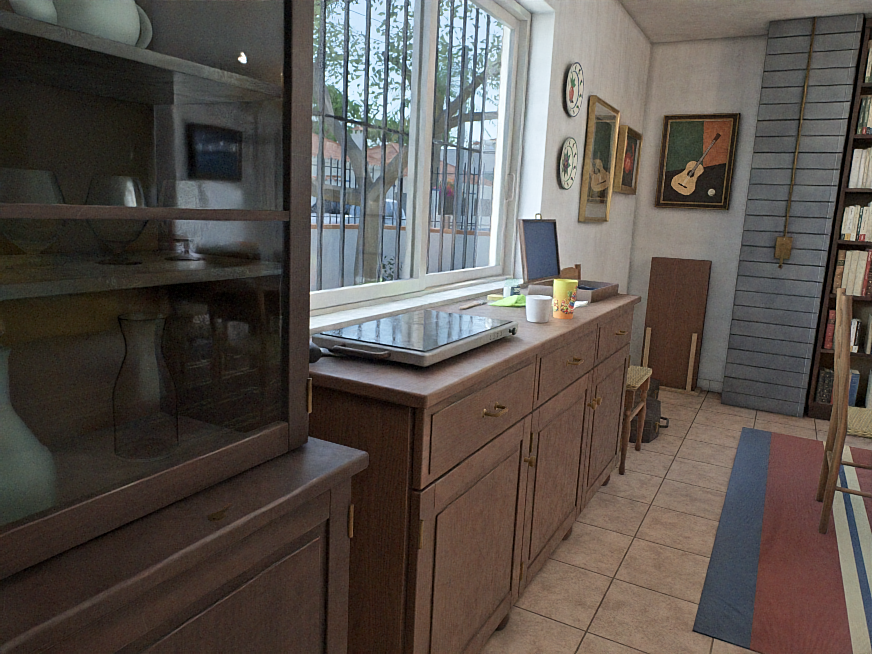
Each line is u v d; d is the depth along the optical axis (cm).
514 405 165.8
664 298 468.3
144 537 79.9
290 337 104.8
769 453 352.3
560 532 223.7
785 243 410.6
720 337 470.0
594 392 241.8
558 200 327.6
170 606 79.4
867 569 236.5
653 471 320.1
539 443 190.2
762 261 420.7
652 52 467.2
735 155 449.9
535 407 182.3
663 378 476.0
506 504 171.4
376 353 135.6
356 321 184.3
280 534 96.3
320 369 133.5
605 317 233.0
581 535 252.6
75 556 75.0
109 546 77.5
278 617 98.5
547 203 313.7
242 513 87.3
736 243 456.8
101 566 73.3
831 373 415.1
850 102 387.0
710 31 429.7
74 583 69.9
